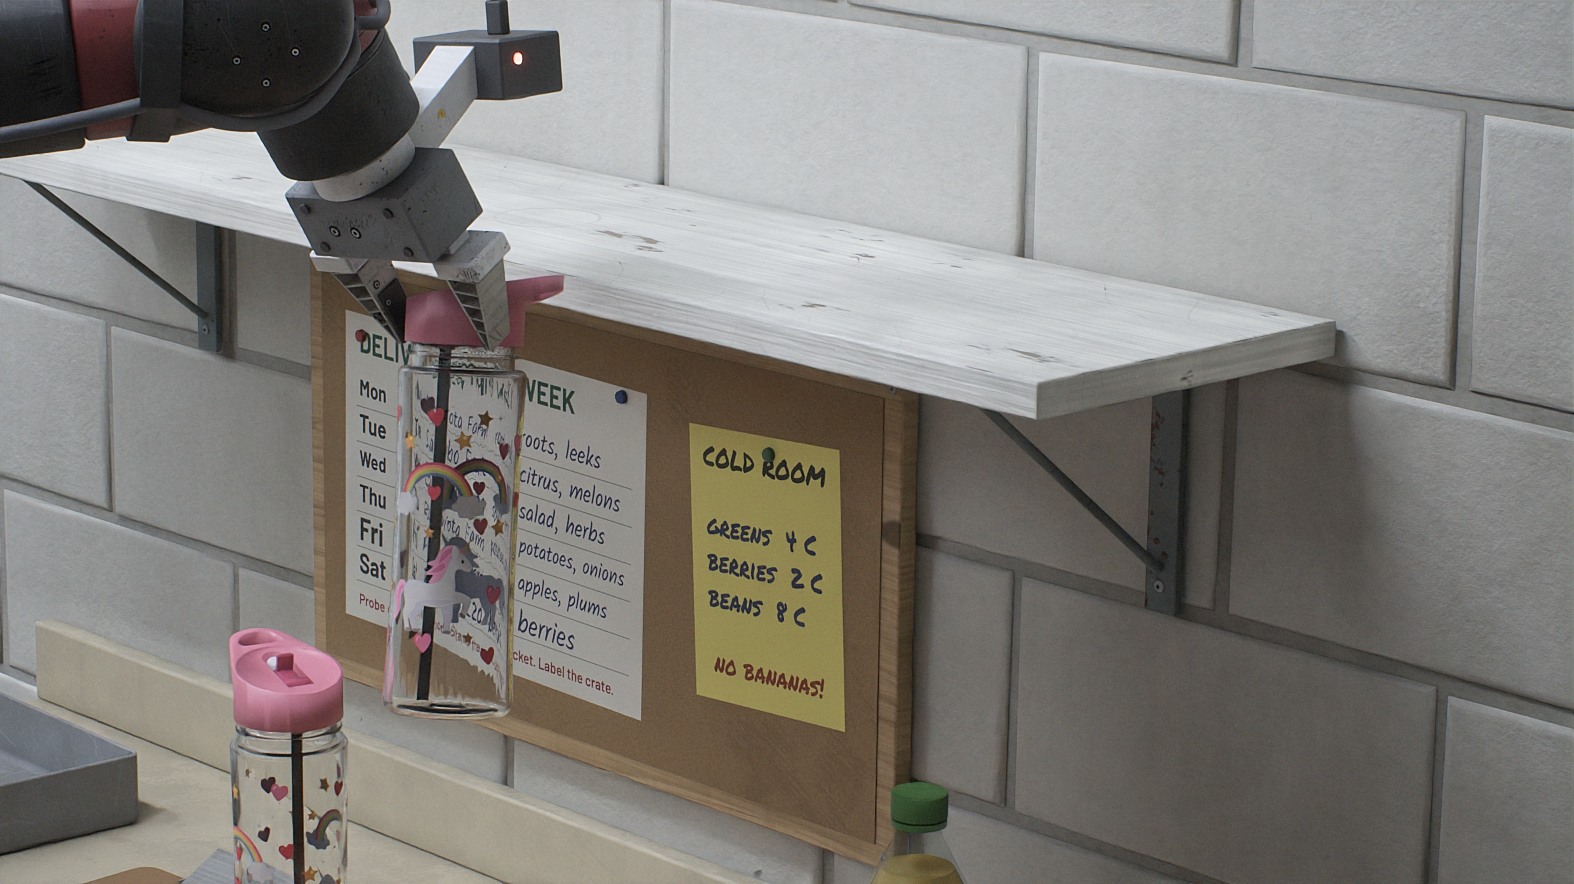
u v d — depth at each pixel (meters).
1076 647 2.266
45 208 2.957
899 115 2.303
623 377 2.487
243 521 2.833
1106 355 1.997
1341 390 2.100
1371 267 2.074
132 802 2.746
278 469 2.794
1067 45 2.208
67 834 2.715
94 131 1.852
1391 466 2.083
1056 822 2.299
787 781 2.434
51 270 2.964
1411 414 2.069
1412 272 2.056
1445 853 2.097
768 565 2.415
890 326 2.057
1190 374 2.015
